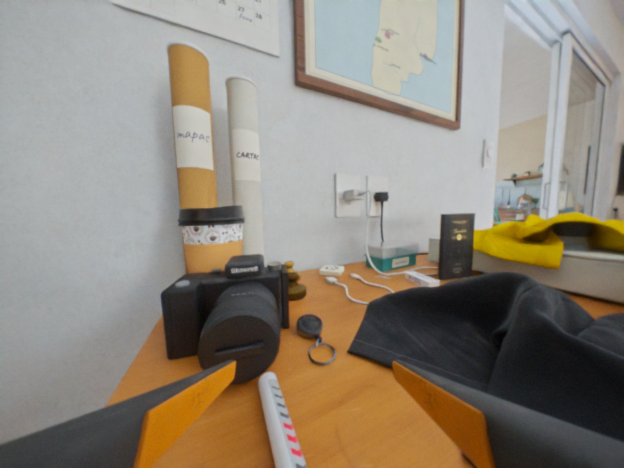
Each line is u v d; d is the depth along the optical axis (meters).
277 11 0.426
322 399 0.145
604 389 0.113
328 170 0.518
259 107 0.431
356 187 0.551
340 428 0.125
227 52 0.396
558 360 0.128
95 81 0.317
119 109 0.333
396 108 0.576
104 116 0.325
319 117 0.495
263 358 0.156
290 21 0.445
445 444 0.115
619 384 0.110
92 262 0.333
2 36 0.272
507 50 1.966
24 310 0.302
